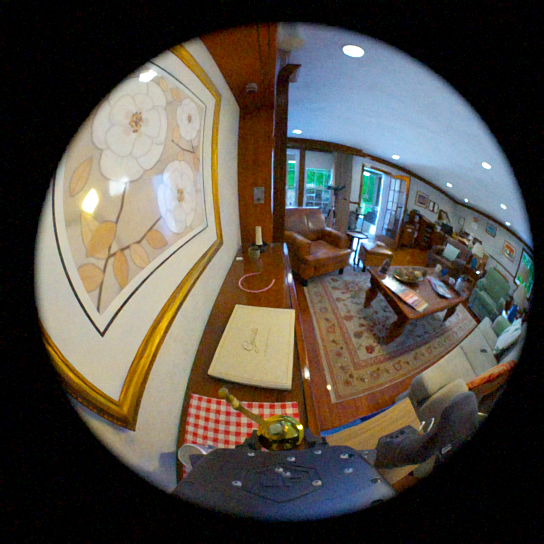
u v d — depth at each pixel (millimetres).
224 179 722
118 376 98
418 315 860
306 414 289
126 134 78
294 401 325
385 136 1489
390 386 834
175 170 271
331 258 1926
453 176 1460
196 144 328
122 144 83
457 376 359
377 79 329
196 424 218
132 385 116
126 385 103
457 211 3348
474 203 1878
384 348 1173
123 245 158
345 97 799
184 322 392
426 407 356
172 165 252
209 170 469
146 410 131
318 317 1575
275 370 388
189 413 241
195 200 413
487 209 1327
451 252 2063
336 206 3554
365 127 1427
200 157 378
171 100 124
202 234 489
